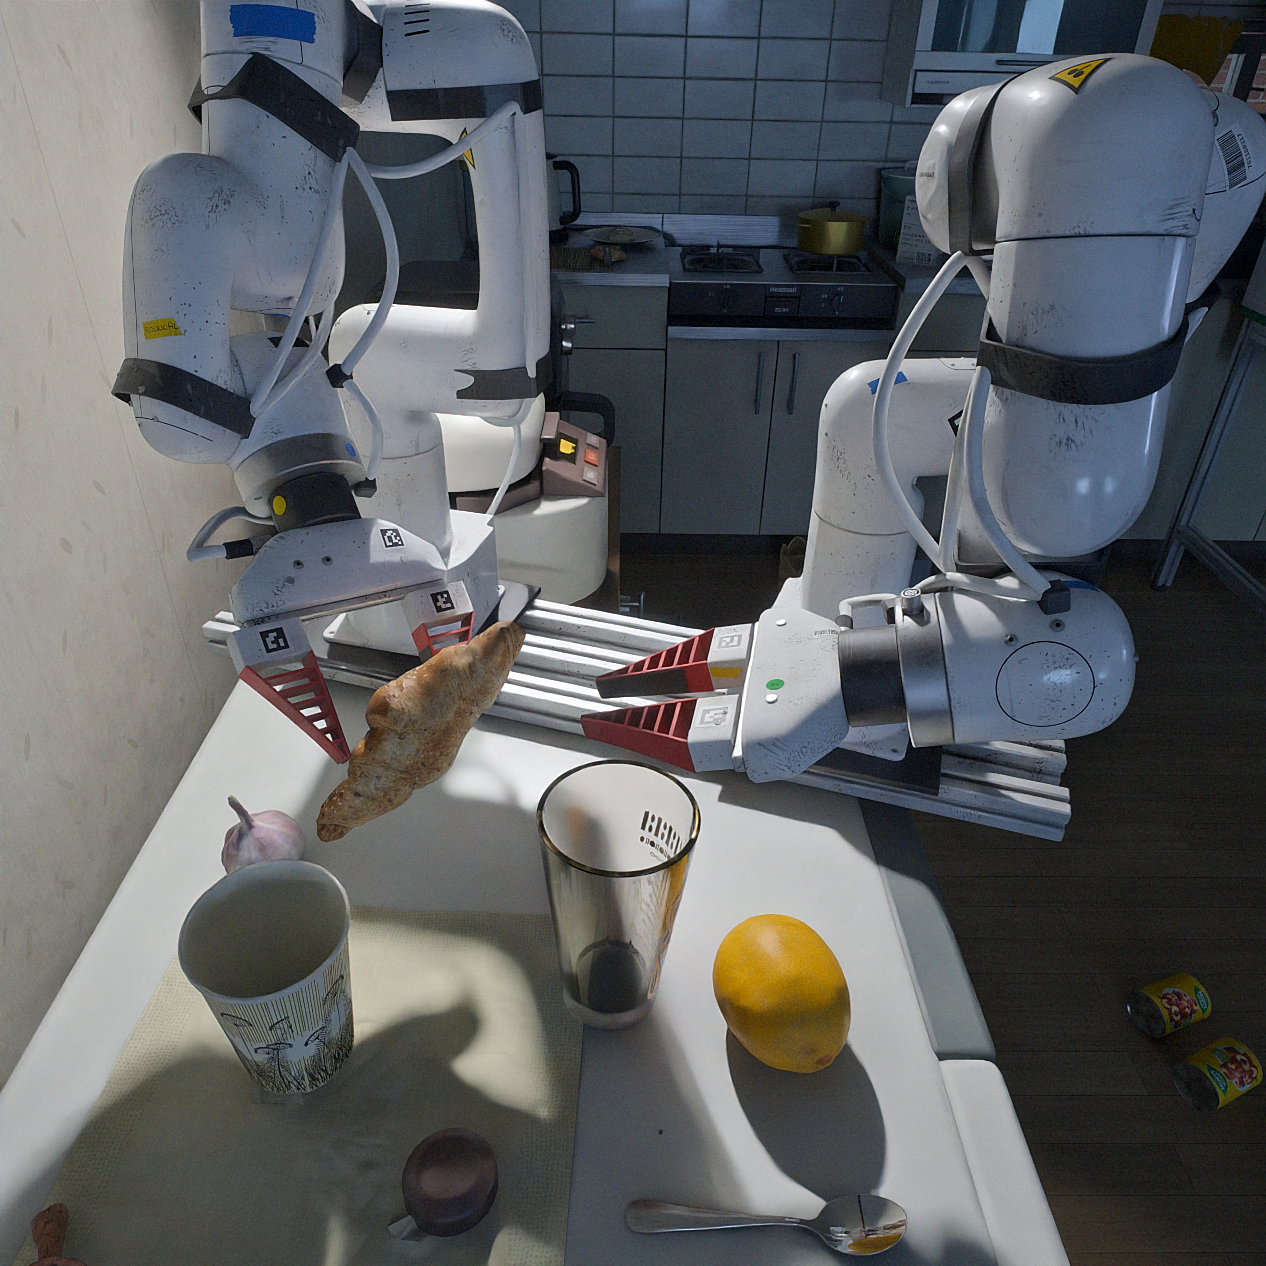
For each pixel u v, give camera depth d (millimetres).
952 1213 487
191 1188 489
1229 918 1779
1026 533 420
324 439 581
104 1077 539
